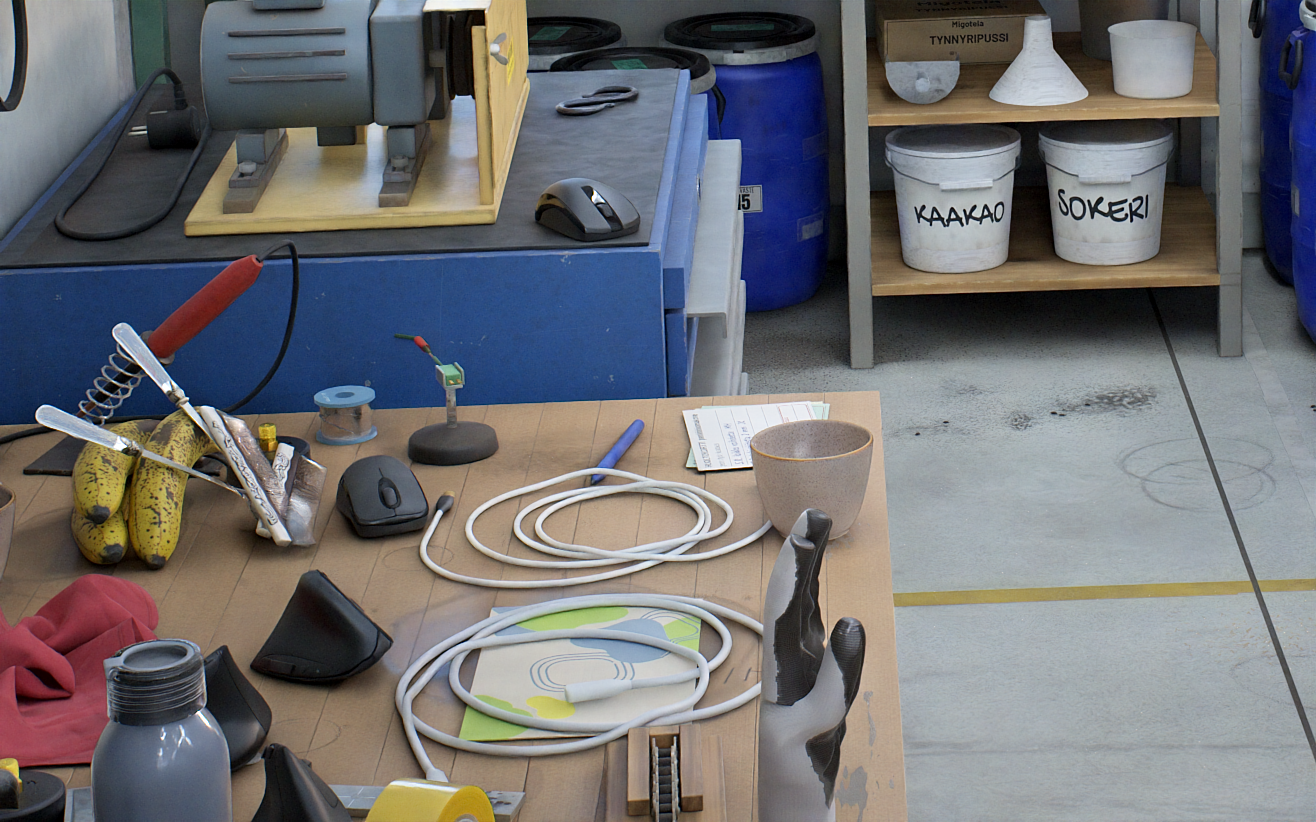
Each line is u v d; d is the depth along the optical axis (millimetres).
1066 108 5620
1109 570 4748
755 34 5996
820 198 6047
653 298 2773
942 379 5622
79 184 3004
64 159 3134
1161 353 5746
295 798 1897
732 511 2481
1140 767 4104
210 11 2915
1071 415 5425
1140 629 4533
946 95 5664
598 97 3270
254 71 2892
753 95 5923
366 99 2912
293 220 2822
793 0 6250
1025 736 4197
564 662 2201
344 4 2928
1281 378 5601
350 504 2448
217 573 2382
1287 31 6002
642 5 6235
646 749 2007
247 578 2370
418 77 2913
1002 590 4678
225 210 2836
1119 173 5685
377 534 2436
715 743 2038
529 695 2149
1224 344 5714
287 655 2188
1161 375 5626
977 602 4635
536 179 2989
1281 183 6060
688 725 2040
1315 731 4202
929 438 5323
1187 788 4044
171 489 2414
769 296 6007
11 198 2933
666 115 3227
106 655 2196
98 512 2372
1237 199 5663
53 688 2174
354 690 2171
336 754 2075
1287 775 4077
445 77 3183
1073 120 5875
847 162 5610
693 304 2843
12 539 2461
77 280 2740
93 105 3261
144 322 2751
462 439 2605
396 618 2290
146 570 2391
